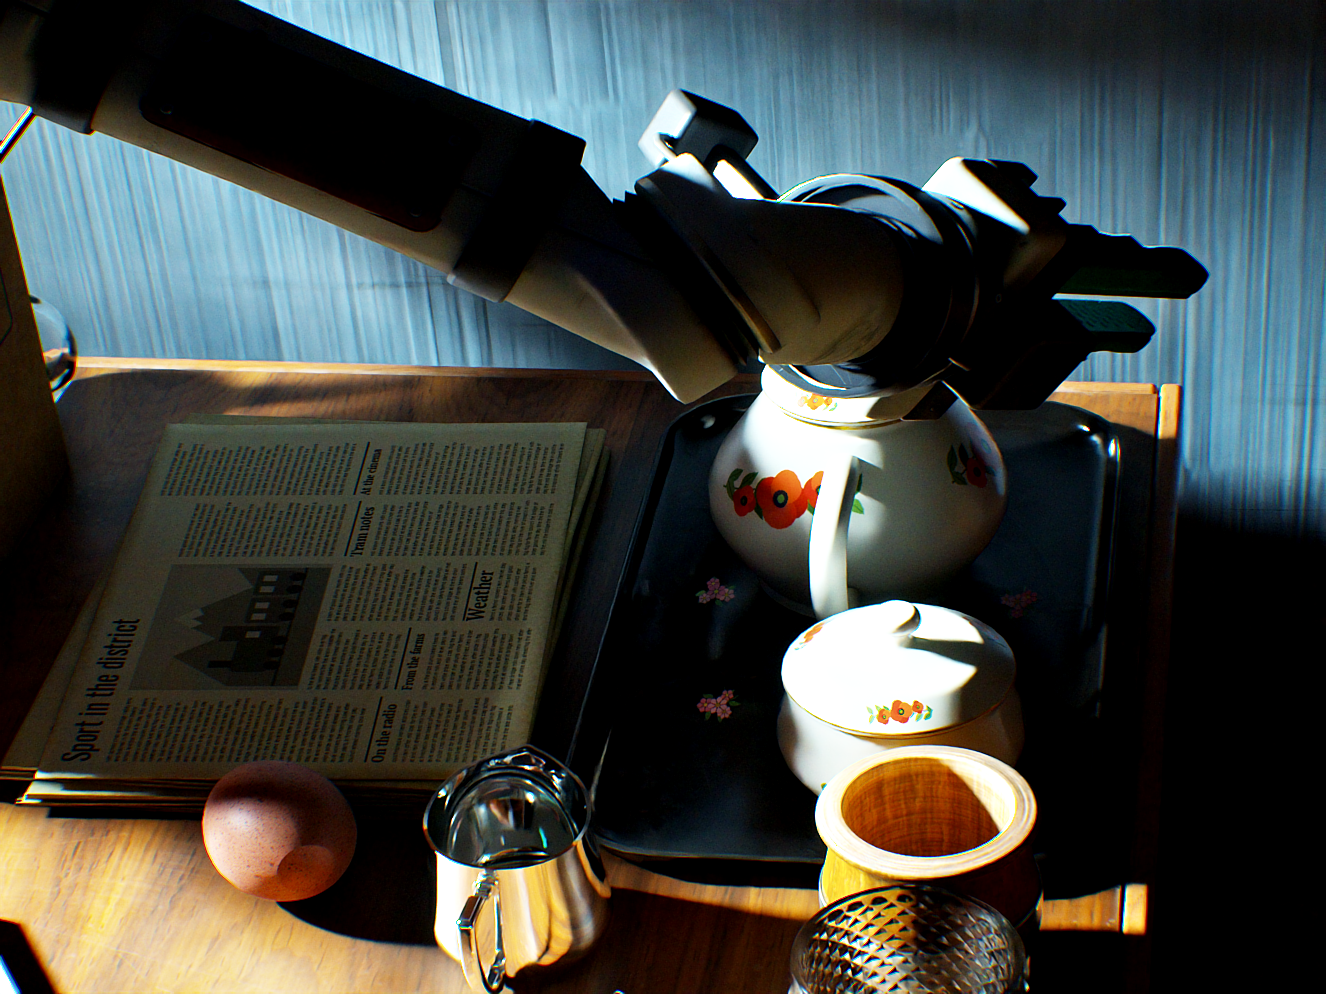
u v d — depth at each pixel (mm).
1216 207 1645
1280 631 1811
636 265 867
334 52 870
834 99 1635
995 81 1616
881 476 1466
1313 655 1818
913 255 979
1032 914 1278
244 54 861
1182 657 1832
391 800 1423
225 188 1720
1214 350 1699
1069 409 1638
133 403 1721
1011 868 1260
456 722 1451
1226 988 1979
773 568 1494
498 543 1562
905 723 1340
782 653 1506
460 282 881
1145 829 1395
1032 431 1642
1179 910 1955
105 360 1758
